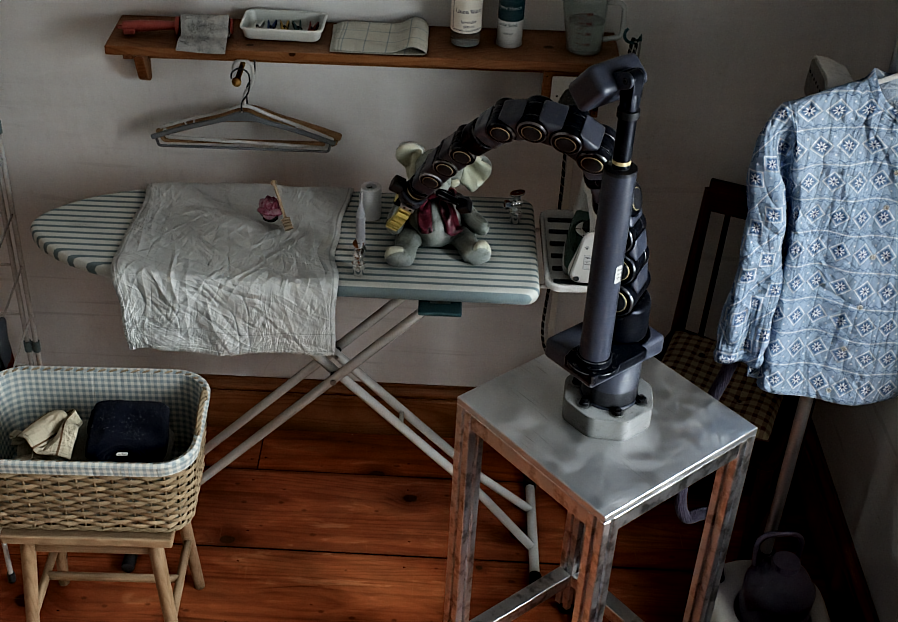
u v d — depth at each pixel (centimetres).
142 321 263.8
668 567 311.2
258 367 341.0
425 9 279.9
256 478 334.6
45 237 268.7
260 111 284.7
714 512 242.4
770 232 217.1
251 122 298.5
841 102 203.1
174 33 276.4
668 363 294.5
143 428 257.3
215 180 308.2
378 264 262.2
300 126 285.8
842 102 203.1
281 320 259.3
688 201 304.0
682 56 282.8
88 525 257.8
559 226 278.2
